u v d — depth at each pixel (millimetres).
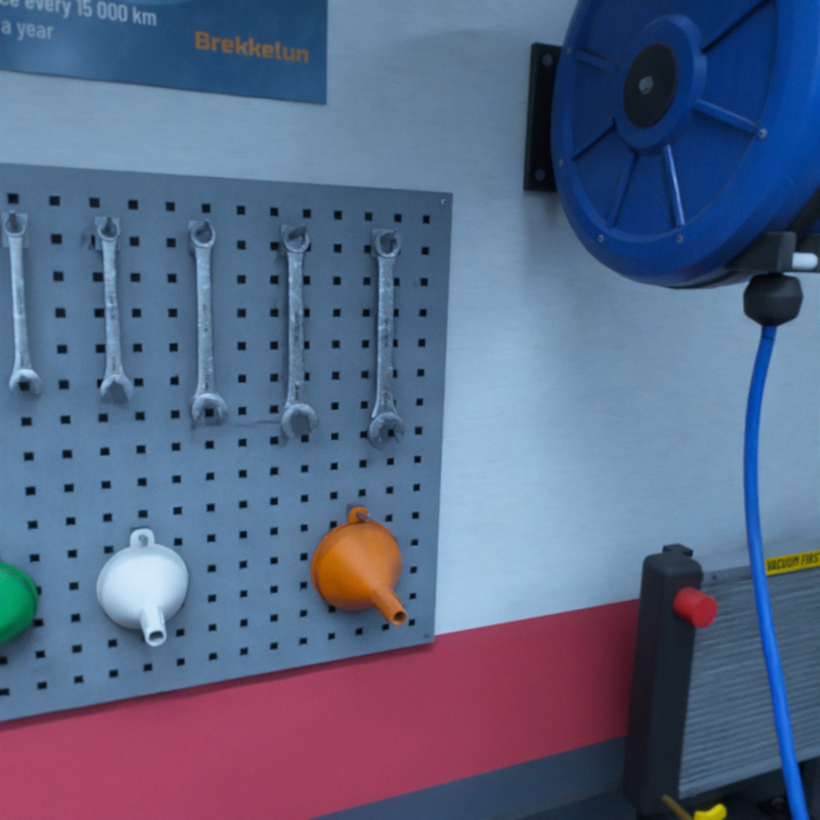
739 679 1150
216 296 908
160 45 850
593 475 1198
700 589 1071
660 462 1246
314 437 988
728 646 1126
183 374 909
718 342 1248
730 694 1151
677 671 1077
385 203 968
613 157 893
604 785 1324
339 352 980
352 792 1130
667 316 1198
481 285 1062
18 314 807
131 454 903
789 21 668
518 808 1263
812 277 1303
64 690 922
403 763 1157
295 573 1012
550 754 1268
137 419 914
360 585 965
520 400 1120
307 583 1022
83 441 879
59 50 813
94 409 878
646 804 1107
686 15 783
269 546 991
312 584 1024
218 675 996
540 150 1046
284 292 938
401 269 992
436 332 1028
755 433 801
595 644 1263
